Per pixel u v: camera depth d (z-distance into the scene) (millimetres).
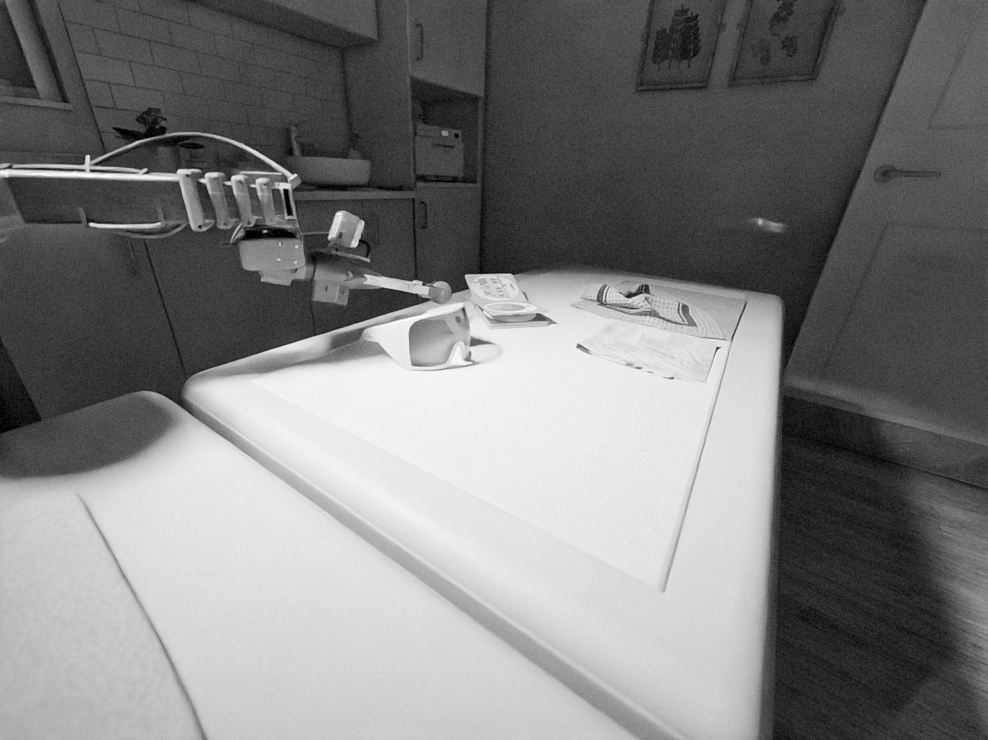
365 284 616
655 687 224
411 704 206
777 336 758
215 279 1387
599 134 2013
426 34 1828
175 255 1275
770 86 1606
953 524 1317
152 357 1298
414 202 2041
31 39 1249
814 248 1692
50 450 370
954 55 1194
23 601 234
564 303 881
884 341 1493
